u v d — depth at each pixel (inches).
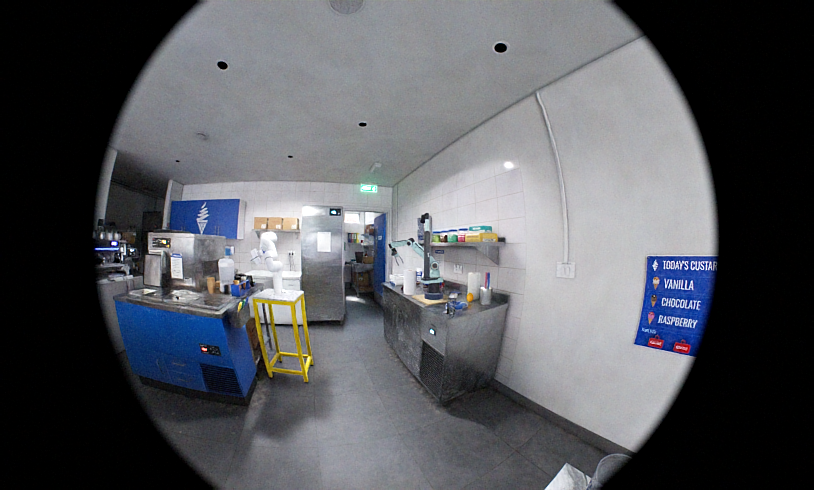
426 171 112.47
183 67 16.19
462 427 38.74
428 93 52.97
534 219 50.05
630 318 20.74
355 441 33.35
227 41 17.52
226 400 30.48
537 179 48.08
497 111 57.76
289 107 52.38
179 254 39.21
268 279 101.56
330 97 52.04
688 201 9.88
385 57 37.12
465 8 20.36
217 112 39.86
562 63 26.83
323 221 118.34
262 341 53.48
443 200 96.46
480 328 53.03
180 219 81.10
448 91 51.09
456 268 85.48
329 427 37.03
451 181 89.98
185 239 40.80
